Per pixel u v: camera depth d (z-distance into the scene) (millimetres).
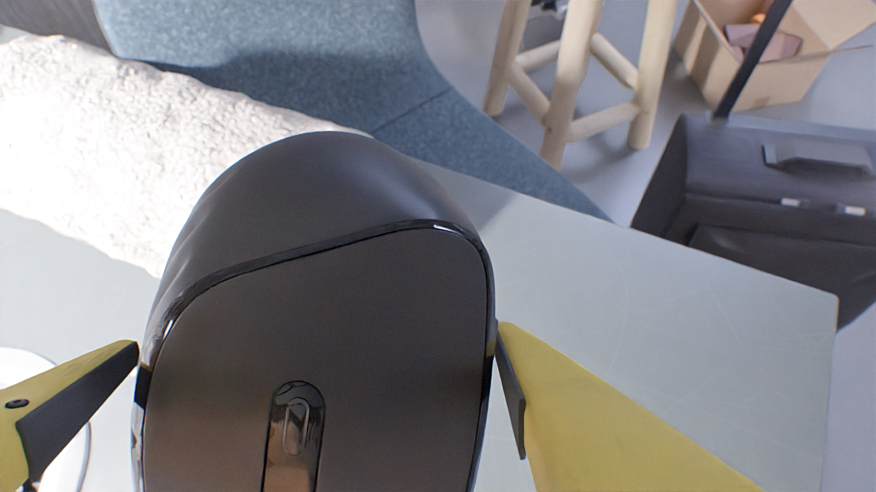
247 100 450
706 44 1583
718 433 371
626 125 1593
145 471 115
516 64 1512
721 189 837
